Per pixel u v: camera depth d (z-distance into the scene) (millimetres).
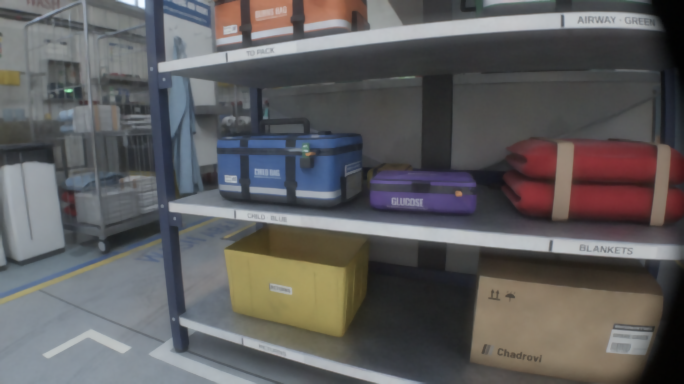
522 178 801
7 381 948
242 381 1004
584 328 696
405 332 990
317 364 899
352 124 1391
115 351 1143
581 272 765
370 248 1435
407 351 903
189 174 2695
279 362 1090
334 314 968
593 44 657
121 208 2208
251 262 1059
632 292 641
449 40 687
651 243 539
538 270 800
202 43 2981
